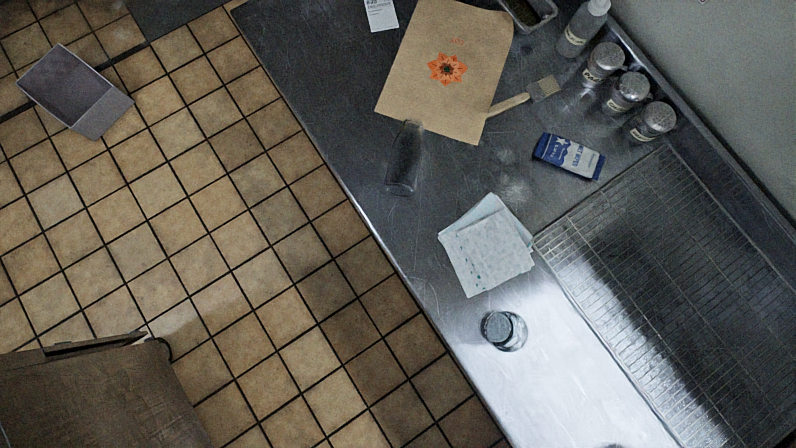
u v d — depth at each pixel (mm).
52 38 1971
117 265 1752
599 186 961
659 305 906
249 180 1846
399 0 1054
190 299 1732
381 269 1777
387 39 1029
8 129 1869
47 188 1815
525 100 991
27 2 2012
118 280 1739
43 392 980
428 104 993
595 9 875
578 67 1026
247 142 1884
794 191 837
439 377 1689
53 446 924
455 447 1634
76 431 999
